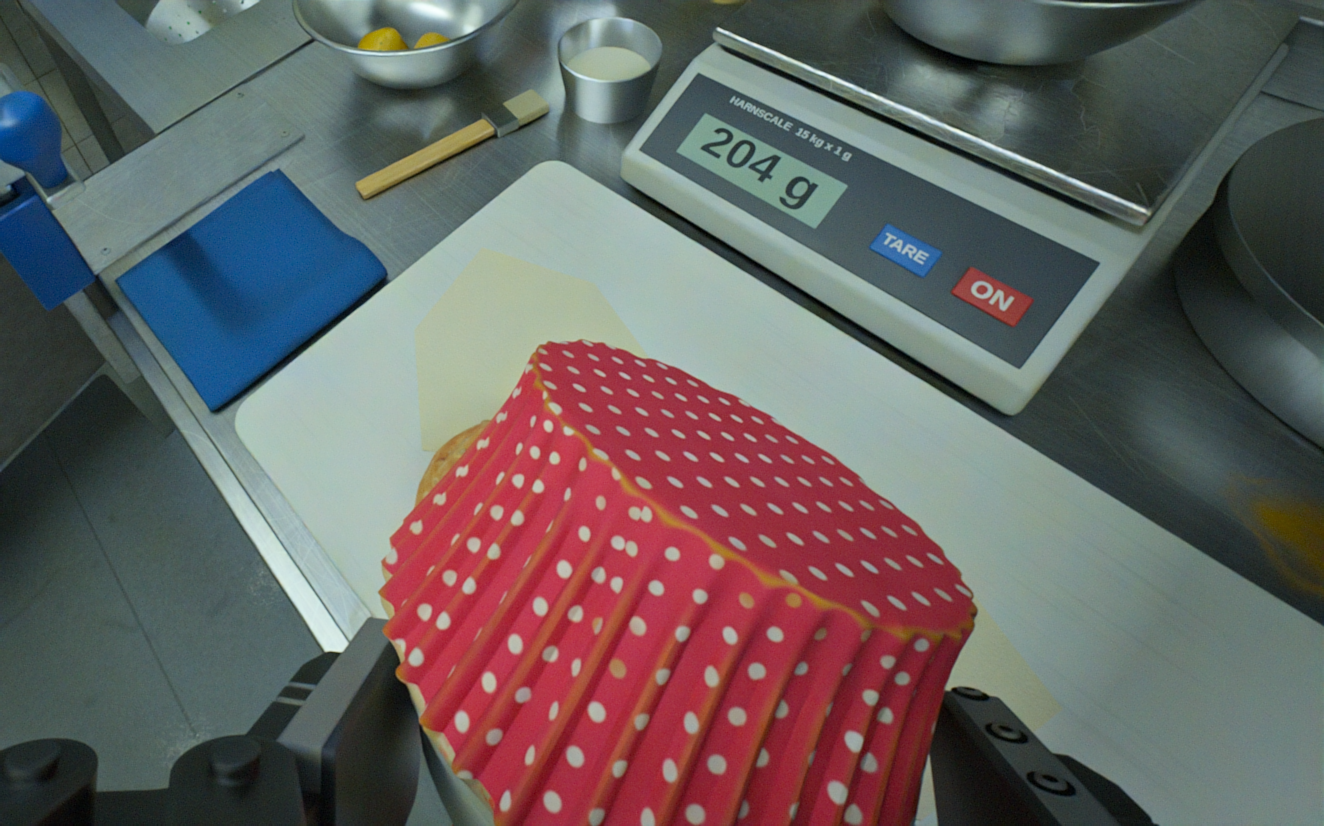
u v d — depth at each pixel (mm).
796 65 501
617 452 90
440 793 99
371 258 549
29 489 1463
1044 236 414
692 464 95
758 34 525
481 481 103
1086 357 439
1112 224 408
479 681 89
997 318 409
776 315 475
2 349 1097
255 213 614
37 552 1377
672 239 526
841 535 92
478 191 601
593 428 94
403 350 502
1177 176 398
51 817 69
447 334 502
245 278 573
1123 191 396
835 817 77
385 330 515
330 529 431
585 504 88
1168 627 342
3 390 1124
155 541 1355
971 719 87
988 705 90
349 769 84
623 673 82
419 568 105
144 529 1373
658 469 90
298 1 681
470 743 85
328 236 585
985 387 411
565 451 92
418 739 111
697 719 78
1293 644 331
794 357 455
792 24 526
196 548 1335
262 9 831
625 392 110
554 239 543
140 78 781
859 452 413
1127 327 447
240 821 68
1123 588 354
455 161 628
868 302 444
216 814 69
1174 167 401
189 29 1125
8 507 1445
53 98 1750
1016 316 405
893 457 409
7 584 1347
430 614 99
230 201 634
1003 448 403
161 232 628
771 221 483
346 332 519
